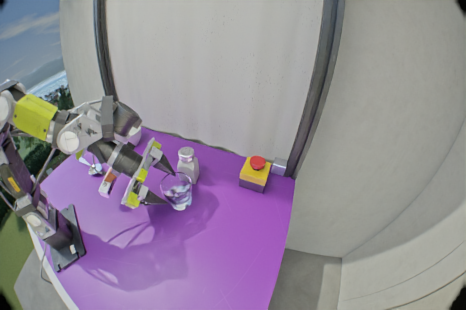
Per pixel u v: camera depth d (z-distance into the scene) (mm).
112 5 348
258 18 286
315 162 518
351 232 661
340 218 629
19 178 111
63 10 415
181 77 454
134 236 293
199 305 199
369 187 480
